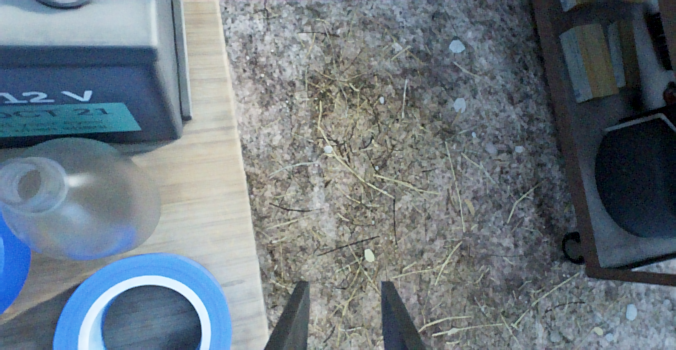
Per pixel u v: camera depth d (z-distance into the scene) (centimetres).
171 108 29.1
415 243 124.9
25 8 17.7
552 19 130.1
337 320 116.5
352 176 122.1
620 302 141.5
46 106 25.4
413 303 122.7
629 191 118.2
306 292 15.6
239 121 115.4
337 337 116.0
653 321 144.2
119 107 27.1
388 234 123.0
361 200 122.0
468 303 127.2
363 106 125.3
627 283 143.1
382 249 122.1
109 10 18.6
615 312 140.6
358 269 119.6
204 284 32.8
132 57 19.5
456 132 132.4
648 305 144.3
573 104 128.7
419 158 128.2
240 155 39.3
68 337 30.1
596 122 130.2
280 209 115.8
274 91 118.9
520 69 141.2
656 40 140.3
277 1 121.9
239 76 116.8
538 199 137.5
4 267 29.8
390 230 123.3
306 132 120.0
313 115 121.0
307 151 119.5
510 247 133.0
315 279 116.2
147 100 26.5
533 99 141.2
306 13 123.8
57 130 30.5
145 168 36.9
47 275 34.2
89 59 19.2
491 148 134.3
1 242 29.8
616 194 122.1
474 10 139.0
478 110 135.3
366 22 128.5
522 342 130.5
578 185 122.5
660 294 146.2
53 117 27.5
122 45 18.6
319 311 115.5
